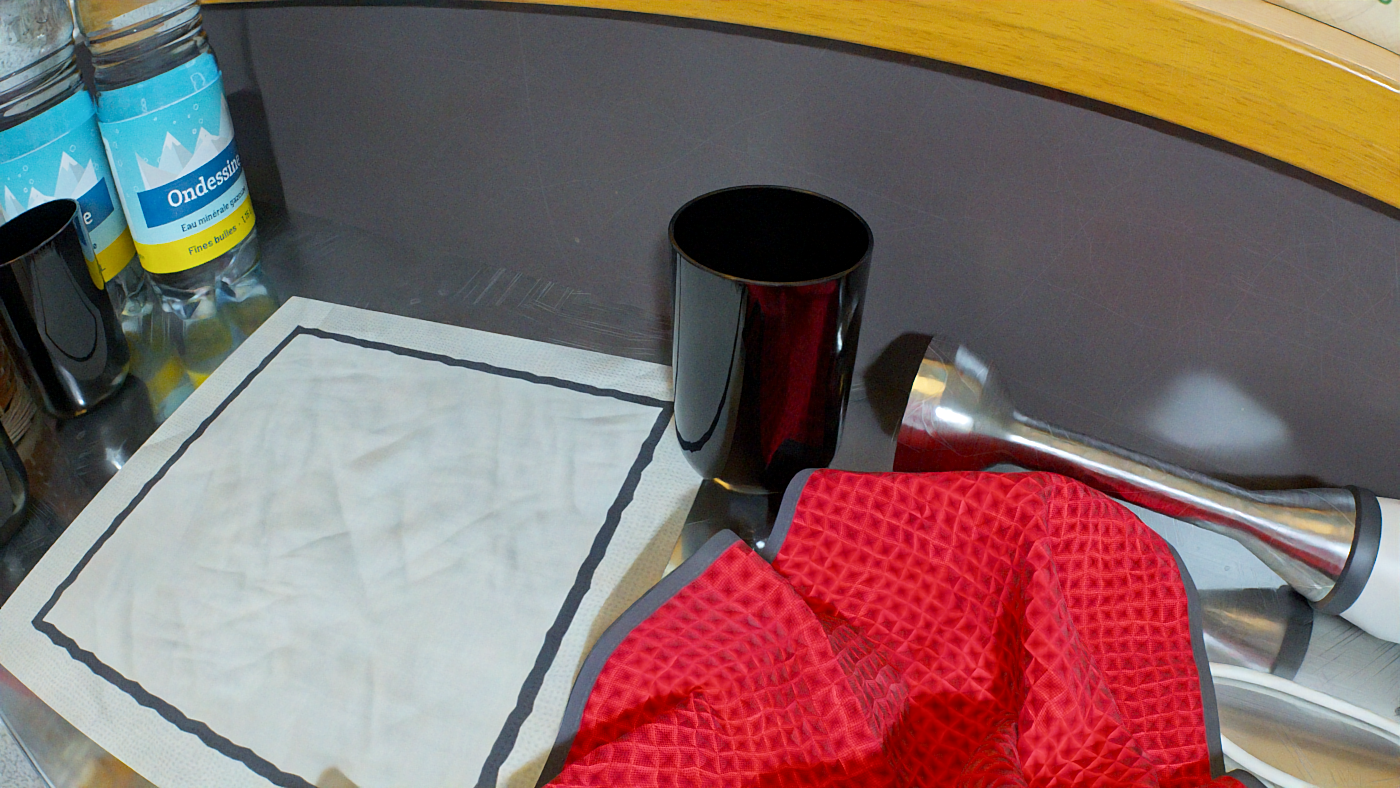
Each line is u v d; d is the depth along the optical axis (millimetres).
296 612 301
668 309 451
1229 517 289
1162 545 305
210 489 351
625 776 240
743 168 379
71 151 374
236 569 316
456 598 311
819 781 243
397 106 459
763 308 279
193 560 318
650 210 419
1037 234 328
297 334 445
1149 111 263
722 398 310
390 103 460
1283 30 232
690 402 324
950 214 343
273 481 356
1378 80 207
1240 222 278
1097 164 298
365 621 300
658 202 413
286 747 255
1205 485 295
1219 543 326
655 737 250
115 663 273
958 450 317
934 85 314
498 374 416
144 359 431
